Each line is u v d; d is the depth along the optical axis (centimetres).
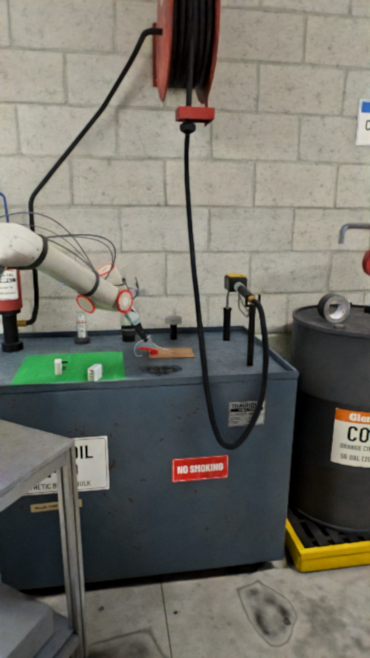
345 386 173.3
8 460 112.4
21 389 143.1
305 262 221.2
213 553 170.9
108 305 147.9
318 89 201.6
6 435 124.9
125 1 181.0
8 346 182.4
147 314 215.2
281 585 172.7
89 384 146.2
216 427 152.0
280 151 205.7
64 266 127.7
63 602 164.3
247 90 196.9
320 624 156.1
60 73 183.9
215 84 194.2
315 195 213.5
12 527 154.8
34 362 171.4
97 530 160.4
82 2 178.7
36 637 127.9
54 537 158.4
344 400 174.1
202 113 158.9
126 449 154.2
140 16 183.2
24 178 191.7
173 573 178.3
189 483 161.5
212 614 160.0
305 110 203.0
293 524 191.9
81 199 197.6
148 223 204.6
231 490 165.0
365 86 204.4
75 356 178.8
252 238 214.0
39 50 180.8
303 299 226.0
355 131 208.8
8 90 182.5
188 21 146.8
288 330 228.9
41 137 188.8
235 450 161.0
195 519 165.7
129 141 194.7
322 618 158.5
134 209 202.1
